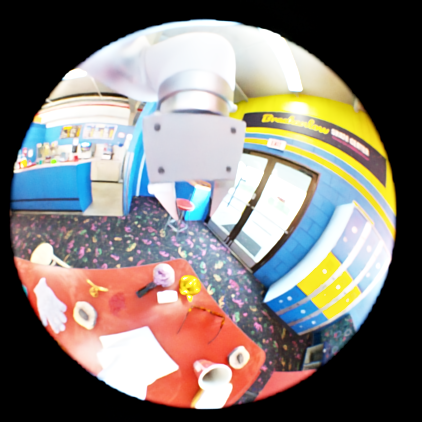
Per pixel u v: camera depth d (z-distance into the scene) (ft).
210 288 3.036
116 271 0.710
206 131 0.172
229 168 0.250
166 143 0.176
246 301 2.635
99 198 4.289
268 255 3.898
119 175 7.469
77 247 1.219
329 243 0.945
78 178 1.562
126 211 4.559
